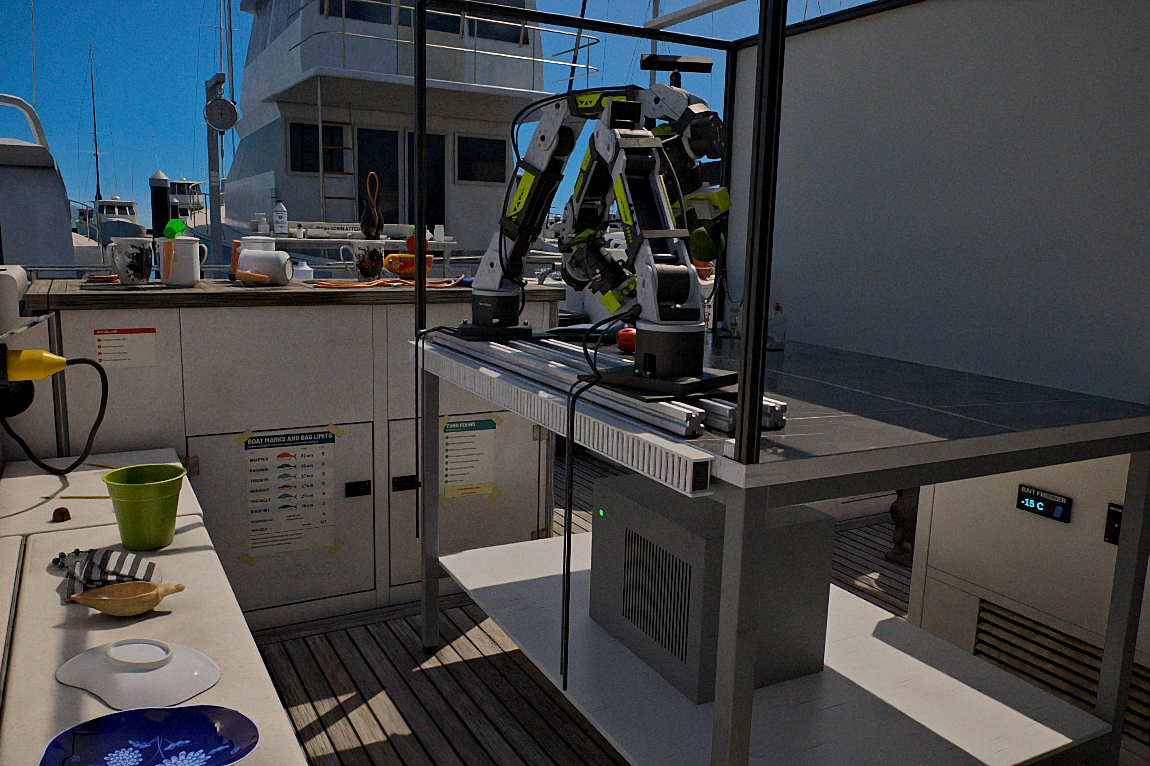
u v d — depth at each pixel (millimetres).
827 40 1915
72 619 1093
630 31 2043
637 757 1269
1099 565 1651
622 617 1613
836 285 1932
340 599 2223
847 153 1881
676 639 1455
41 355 1517
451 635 2136
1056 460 1203
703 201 1448
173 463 1812
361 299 2114
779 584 1455
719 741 1016
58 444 1857
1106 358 1408
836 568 2641
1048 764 1317
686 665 1433
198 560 1297
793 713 1398
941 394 1396
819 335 1987
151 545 1327
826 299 1961
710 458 973
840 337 1929
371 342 2158
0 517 1455
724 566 990
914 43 1709
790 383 1460
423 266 1904
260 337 2027
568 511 1155
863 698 1450
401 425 2231
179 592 1183
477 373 1529
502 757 1646
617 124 1396
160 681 916
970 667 1565
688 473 973
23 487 1621
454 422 2301
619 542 1608
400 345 2195
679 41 2108
